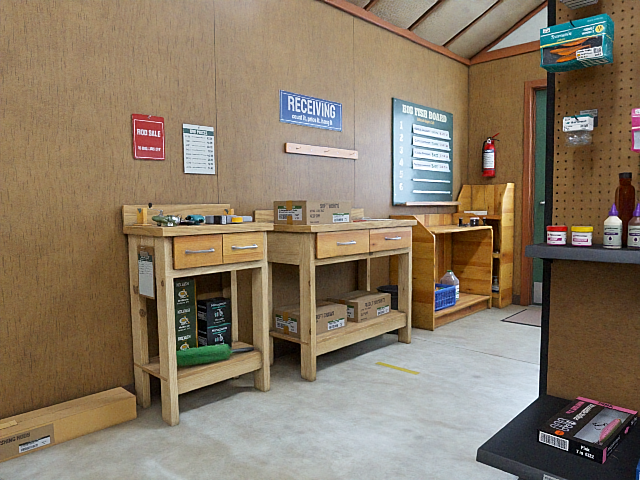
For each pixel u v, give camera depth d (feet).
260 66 9.425
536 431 4.363
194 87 8.384
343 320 9.805
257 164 9.491
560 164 4.977
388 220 10.560
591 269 4.834
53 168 6.791
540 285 14.782
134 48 7.562
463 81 15.486
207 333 8.069
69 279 7.023
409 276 10.891
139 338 7.499
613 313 4.717
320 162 10.795
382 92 12.350
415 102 13.489
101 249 7.347
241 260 7.660
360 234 9.432
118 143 7.458
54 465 5.878
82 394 7.229
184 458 6.061
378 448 6.275
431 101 14.108
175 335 7.622
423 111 13.705
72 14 6.859
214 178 8.780
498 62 14.990
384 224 9.930
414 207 13.696
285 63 9.895
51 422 6.352
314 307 8.662
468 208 15.784
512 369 9.199
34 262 6.669
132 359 7.791
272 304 9.952
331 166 11.067
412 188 13.468
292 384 8.590
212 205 8.623
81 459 6.027
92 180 7.198
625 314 4.642
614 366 4.737
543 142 14.443
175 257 6.806
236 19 8.954
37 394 6.766
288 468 5.815
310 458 6.045
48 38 6.647
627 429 4.224
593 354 4.868
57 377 6.956
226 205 8.844
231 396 8.066
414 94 13.434
